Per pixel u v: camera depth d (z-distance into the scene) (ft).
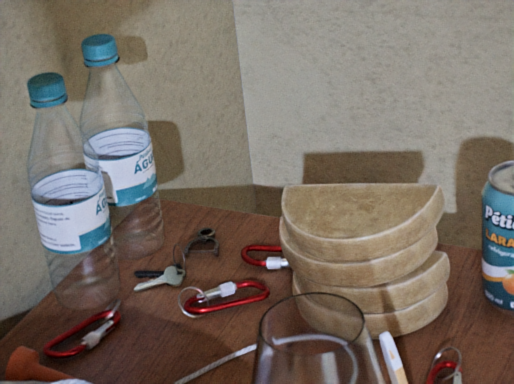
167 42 4.197
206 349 3.196
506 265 3.088
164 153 4.287
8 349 3.289
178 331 3.282
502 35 4.203
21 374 3.065
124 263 3.623
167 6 4.162
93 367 3.177
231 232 3.720
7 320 3.532
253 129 4.905
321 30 4.521
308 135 4.797
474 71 4.323
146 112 4.127
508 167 3.122
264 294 3.351
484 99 4.362
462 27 4.255
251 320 3.293
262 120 4.861
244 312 3.330
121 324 3.339
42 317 3.410
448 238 4.748
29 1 3.419
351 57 4.523
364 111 4.620
